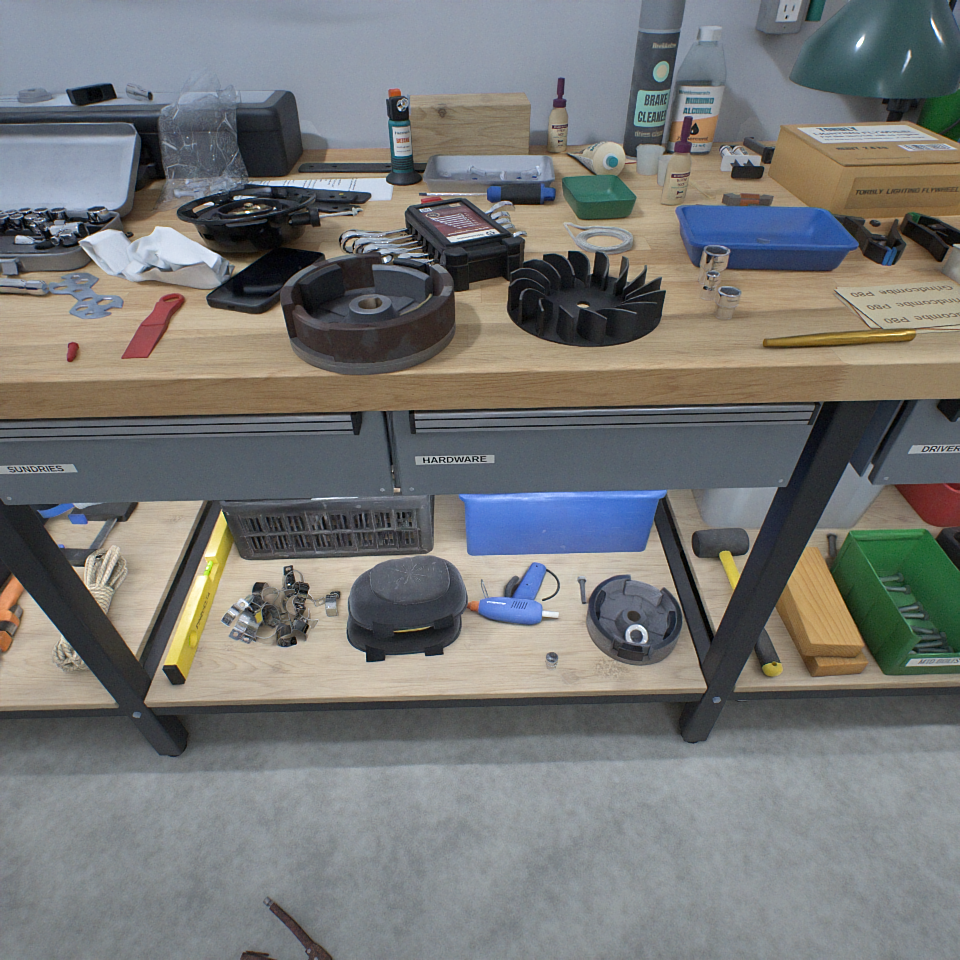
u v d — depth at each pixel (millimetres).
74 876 1065
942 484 1278
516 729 1248
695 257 731
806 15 1015
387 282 671
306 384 587
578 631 1161
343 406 605
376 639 1109
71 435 627
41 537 827
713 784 1165
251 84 1092
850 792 1152
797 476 764
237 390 590
